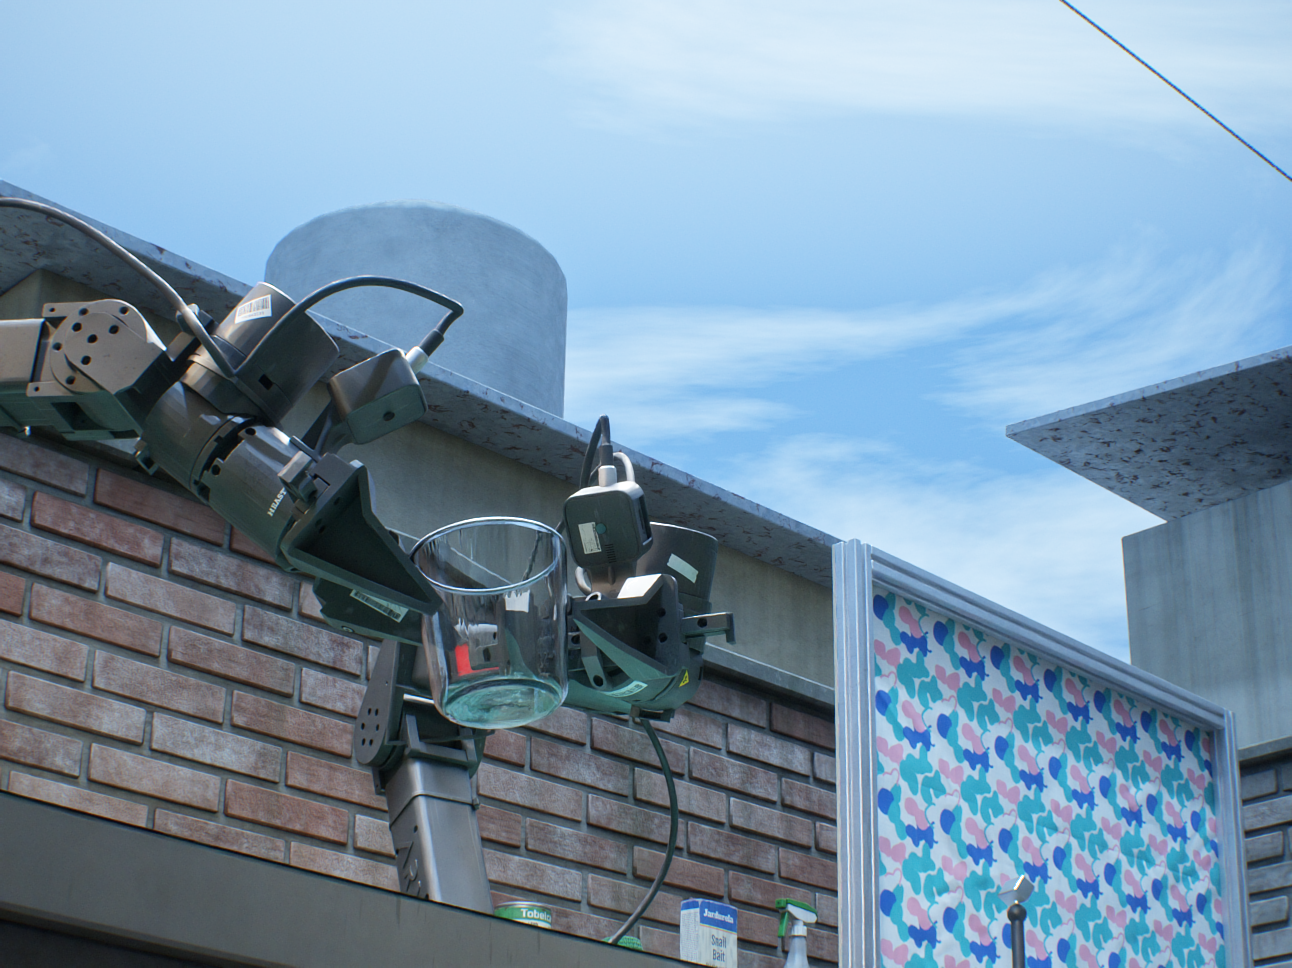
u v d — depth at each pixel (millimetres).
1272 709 6041
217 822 3245
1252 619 6183
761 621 6238
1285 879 4499
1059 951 3412
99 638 3186
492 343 7180
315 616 3488
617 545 1333
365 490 1117
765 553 6258
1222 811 3900
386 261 7188
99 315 1199
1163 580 6464
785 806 4173
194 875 553
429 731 1619
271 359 1183
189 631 3304
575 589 5736
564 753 3795
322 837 3369
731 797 4070
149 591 3274
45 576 3148
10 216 4580
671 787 1602
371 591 1113
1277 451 6706
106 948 539
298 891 576
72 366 1201
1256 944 4500
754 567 6285
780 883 4100
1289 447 6667
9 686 3051
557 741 3798
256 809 3295
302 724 3406
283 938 568
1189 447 6736
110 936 535
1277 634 6104
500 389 7137
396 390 1176
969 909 3265
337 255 7245
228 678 3333
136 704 3204
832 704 4313
